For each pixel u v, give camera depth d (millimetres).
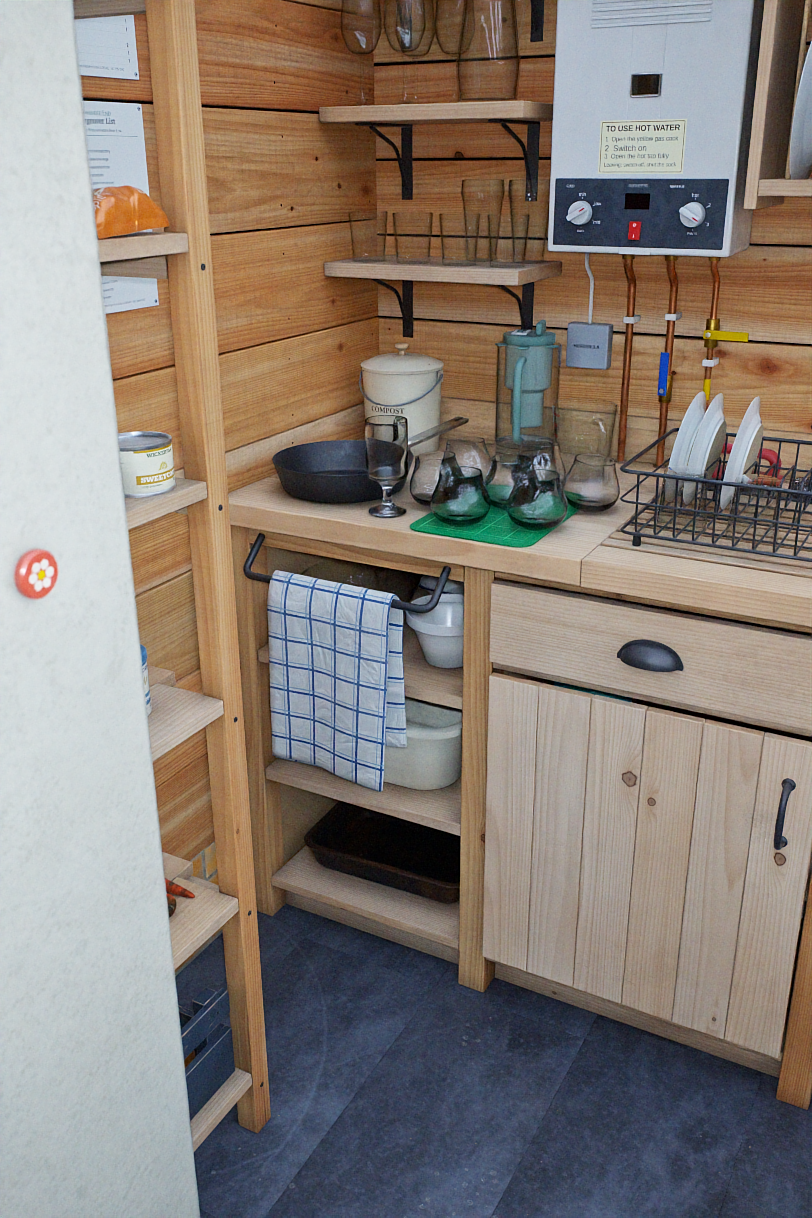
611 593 1705
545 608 1747
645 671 1700
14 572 758
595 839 1848
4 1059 833
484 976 2102
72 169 742
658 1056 1965
